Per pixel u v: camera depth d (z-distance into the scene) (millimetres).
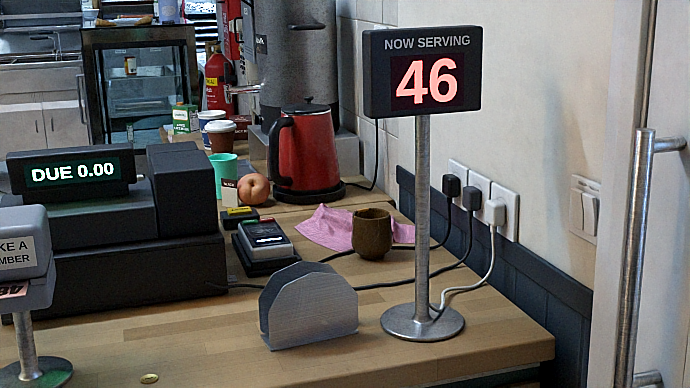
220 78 4009
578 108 1055
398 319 1181
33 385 1018
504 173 1283
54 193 1265
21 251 949
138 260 1242
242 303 1270
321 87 1988
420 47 1043
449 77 1067
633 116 929
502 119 1270
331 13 1971
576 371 1134
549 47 1110
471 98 1086
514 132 1236
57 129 5334
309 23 1928
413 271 1385
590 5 1004
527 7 1157
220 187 1846
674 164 885
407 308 1218
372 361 1071
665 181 903
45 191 1260
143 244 1252
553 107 1116
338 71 2183
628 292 898
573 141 1076
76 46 5814
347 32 2060
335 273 1172
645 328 968
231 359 1087
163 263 1255
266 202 1823
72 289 1223
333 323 1135
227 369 1060
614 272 996
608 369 1032
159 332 1175
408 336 1126
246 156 2284
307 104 1816
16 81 5176
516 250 1255
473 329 1157
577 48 1043
